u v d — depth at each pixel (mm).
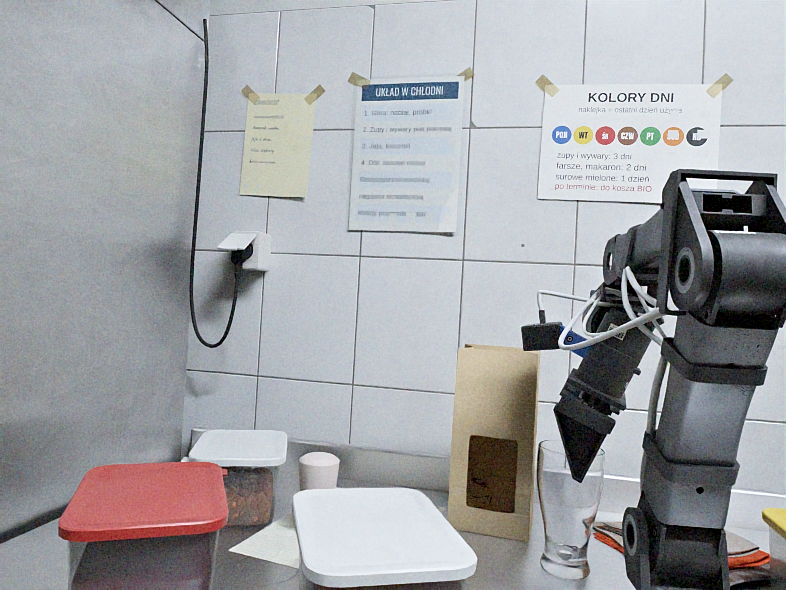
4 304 725
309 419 1117
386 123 1099
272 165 1150
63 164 808
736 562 738
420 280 1077
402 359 1080
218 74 1186
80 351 858
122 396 957
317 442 1079
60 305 816
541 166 1033
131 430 984
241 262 1075
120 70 911
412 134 1087
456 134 1068
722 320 489
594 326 750
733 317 487
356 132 1112
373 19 1116
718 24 978
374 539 504
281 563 705
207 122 1187
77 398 857
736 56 970
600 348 695
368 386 1094
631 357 682
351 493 621
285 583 658
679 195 467
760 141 957
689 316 462
